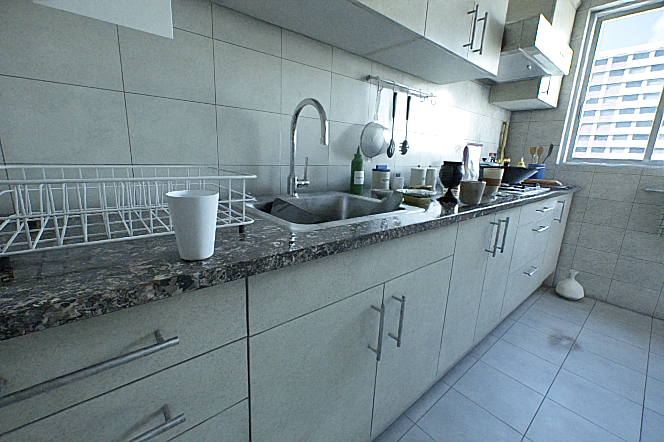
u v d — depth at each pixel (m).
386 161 1.575
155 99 0.837
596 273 2.250
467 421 1.166
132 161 0.830
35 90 0.680
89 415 0.398
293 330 0.616
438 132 1.859
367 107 1.401
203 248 0.450
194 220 0.428
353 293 0.724
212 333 0.494
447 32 1.153
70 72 0.713
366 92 1.377
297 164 1.201
